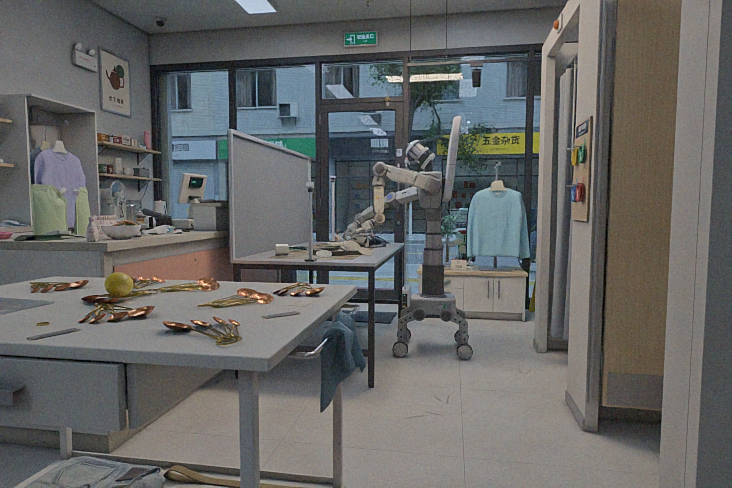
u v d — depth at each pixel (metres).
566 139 3.183
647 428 2.334
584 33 2.403
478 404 2.616
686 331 1.321
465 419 2.431
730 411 1.233
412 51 5.089
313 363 3.299
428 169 3.491
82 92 4.603
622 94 2.137
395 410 2.537
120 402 0.782
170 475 1.477
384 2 4.713
